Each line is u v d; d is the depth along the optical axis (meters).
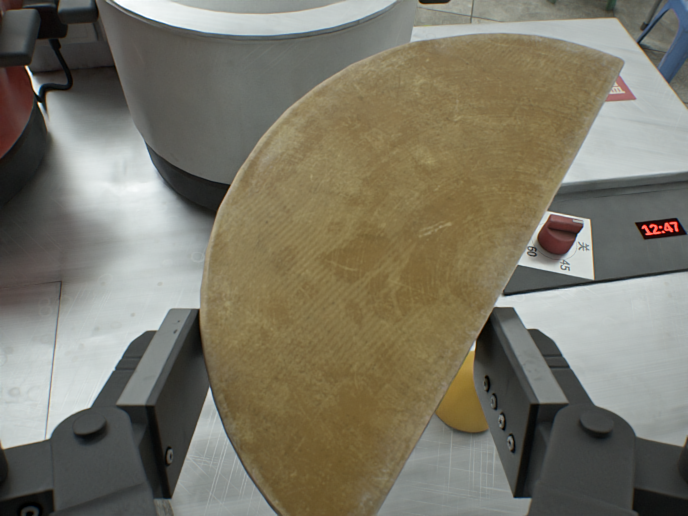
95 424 0.086
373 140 0.135
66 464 0.081
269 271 0.124
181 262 0.518
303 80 0.406
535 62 0.141
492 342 0.118
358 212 0.127
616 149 0.609
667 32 2.168
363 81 0.142
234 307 0.122
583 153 0.603
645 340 0.498
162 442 0.099
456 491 0.417
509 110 0.135
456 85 0.139
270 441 0.111
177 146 0.474
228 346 0.119
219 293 0.123
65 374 0.451
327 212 0.128
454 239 0.123
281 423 0.112
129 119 0.620
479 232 0.123
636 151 0.609
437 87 0.139
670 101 0.663
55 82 0.649
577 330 0.500
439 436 0.439
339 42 0.392
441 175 0.129
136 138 0.604
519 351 0.109
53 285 0.496
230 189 0.133
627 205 0.584
